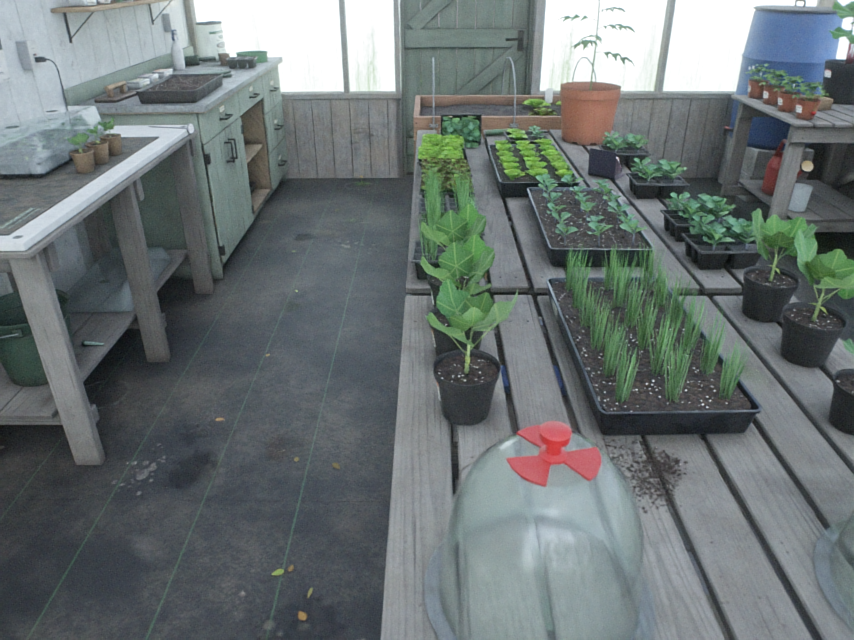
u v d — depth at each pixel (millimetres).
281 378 2657
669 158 5039
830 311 1344
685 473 1052
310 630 1648
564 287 1554
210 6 4629
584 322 1403
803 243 1299
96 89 3286
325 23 4681
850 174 4139
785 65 4166
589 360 1271
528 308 1560
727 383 1122
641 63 4798
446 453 1101
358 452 2253
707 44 4732
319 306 3213
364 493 2078
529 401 1230
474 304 1140
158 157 2614
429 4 4627
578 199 2110
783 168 3560
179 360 2781
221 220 3399
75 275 3161
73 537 1916
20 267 1850
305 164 5076
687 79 4848
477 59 4819
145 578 1788
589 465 731
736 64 4795
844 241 3939
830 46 4112
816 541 925
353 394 2557
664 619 818
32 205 2006
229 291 3366
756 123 4405
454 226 1461
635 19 4657
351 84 4880
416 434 1145
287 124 4932
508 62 4809
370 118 4909
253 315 3134
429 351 1390
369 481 2126
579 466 729
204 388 2596
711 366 1199
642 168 2254
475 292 1255
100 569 1814
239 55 4345
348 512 2006
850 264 1268
